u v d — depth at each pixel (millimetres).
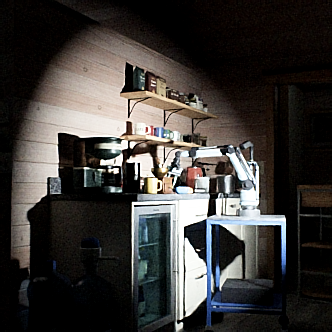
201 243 3554
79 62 3332
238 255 4221
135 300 2794
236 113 4904
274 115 4731
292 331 3344
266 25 4488
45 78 3036
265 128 4766
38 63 2984
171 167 3397
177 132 4242
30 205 2905
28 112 2903
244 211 3277
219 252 3601
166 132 3993
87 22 3417
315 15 4270
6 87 2822
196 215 3454
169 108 4284
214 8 4458
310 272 4247
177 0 4478
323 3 4147
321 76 4529
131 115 3898
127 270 2770
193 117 4801
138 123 3733
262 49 4749
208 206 3675
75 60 3295
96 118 3490
